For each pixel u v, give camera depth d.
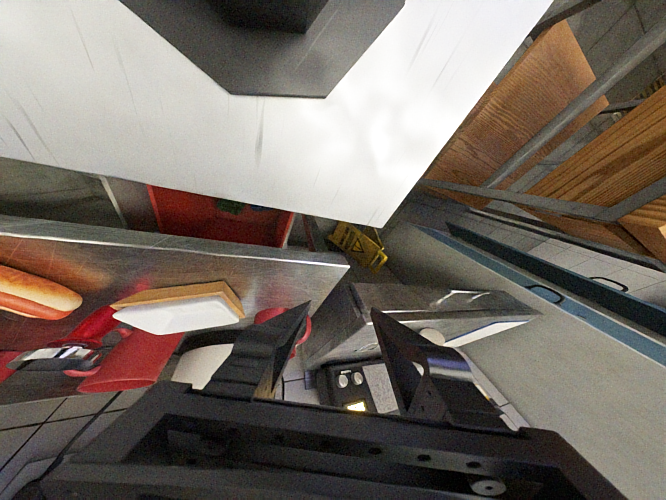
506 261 1.092
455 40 0.141
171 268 0.205
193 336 0.343
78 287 0.201
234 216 1.023
